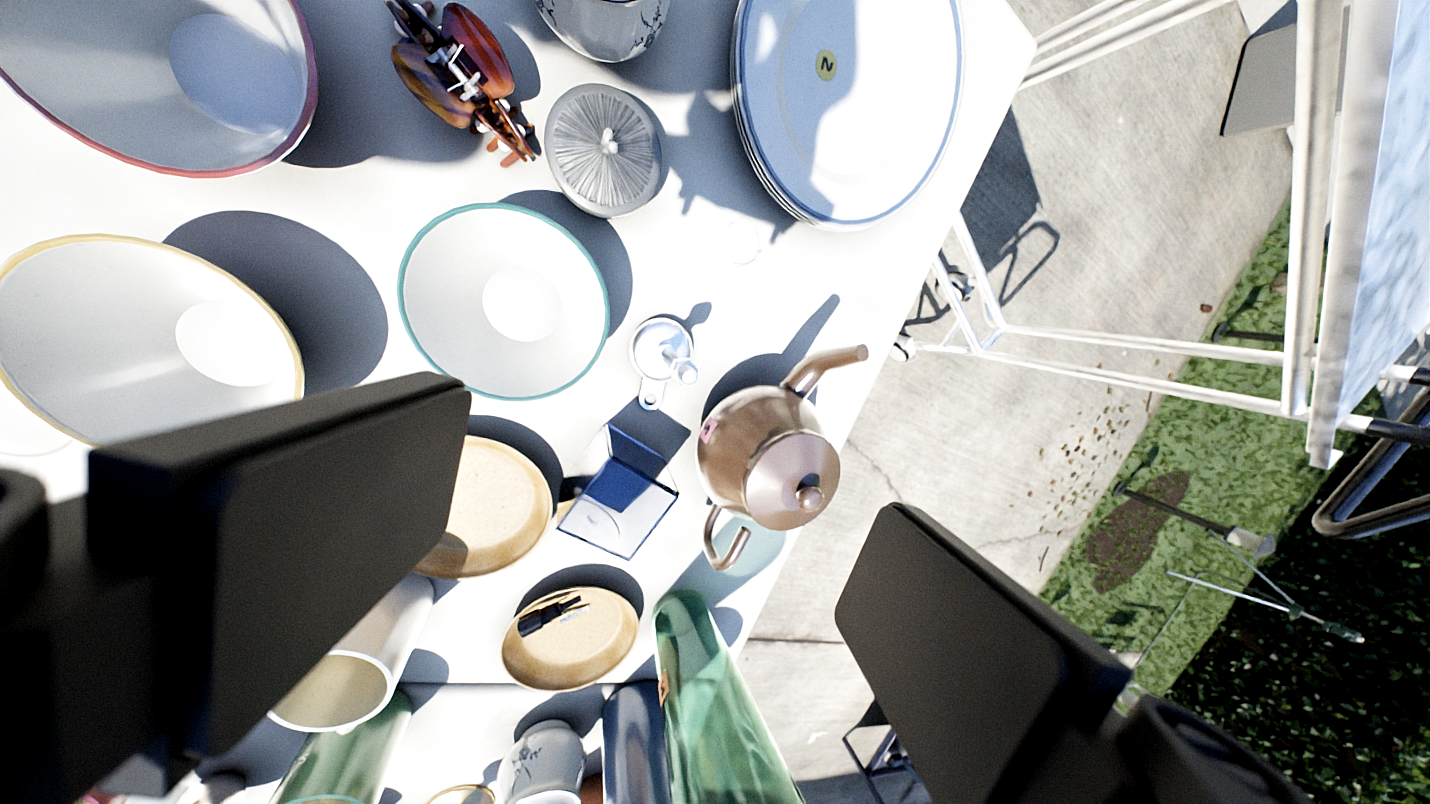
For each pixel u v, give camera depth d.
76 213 0.220
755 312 0.382
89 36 0.184
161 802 0.339
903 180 0.363
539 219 0.247
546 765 0.402
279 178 0.244
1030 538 2.140
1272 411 0.658
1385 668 3.212
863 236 0.395
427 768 0.423
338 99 0.242
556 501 0.375
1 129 0.201
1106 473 2.199
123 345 0.226
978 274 1.072
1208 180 1.693
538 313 0.313
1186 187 1.657
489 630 0.395
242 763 0.353
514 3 0.256
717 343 0.379
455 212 0.231
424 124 0.260
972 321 1.482
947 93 0.349
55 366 0.204
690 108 0.309
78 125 0.176
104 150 0.178
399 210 0.269
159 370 0.239
